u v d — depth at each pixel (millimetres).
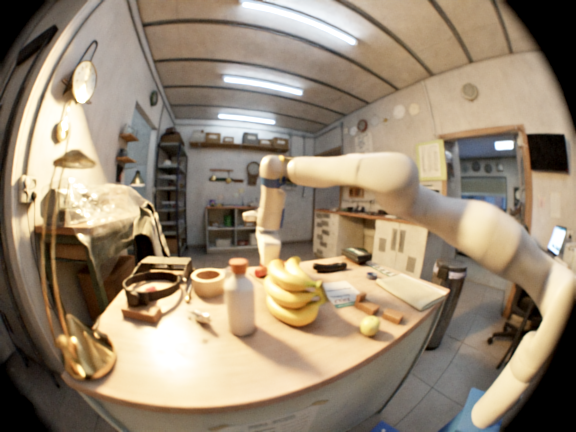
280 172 464
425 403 360
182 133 3280
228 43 1370
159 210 2430
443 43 695
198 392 156
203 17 927
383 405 430
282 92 2499
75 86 367
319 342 282
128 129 1196
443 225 210
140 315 280
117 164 1198
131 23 593
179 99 2457
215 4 794
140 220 632
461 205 183
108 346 157
